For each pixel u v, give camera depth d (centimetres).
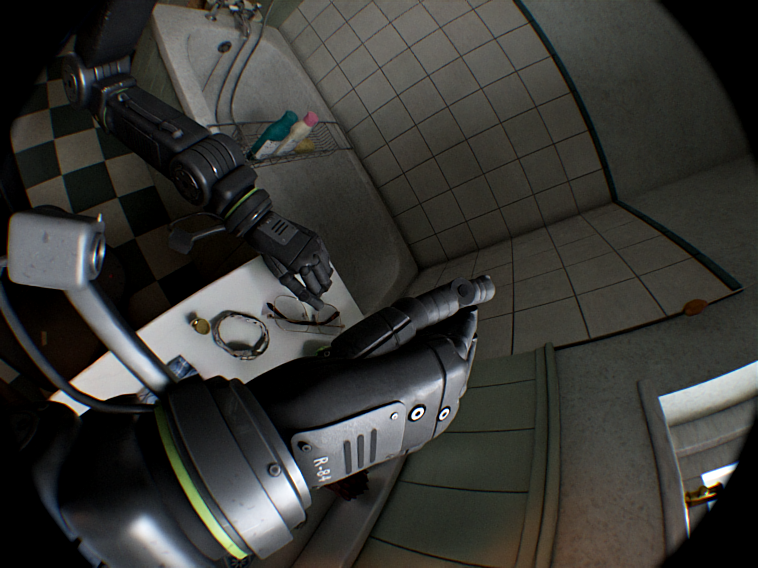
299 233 29.3
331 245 131.0
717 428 14.3
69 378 35.4
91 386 14.7
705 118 38.3
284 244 27.4
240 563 16.6
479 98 80.2
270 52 87.9
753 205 22.1
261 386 7.7
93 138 61.1
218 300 28.8
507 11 57.3
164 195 79.8
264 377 8.0
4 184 13.1
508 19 59.0
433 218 112.4
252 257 69.7
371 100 97.1
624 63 48.1
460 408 40.8
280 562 21.2
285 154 79.1
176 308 24.4
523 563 14.5
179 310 24.6
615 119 60.8
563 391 32.8
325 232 129.7
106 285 49.7
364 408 7.8
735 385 13.5
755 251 18.0
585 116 65.4
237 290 31.2
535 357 40.4
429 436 10.0
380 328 9.7
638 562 8.1
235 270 31.7
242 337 30.0
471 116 85.0
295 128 68.5
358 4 74.8
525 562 14.5
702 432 16.0
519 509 20.7
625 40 42.9
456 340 10.5
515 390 37.5
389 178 112.0
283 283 28.4
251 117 112.1
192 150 21.1
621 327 33.6
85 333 42.2
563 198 83.9
